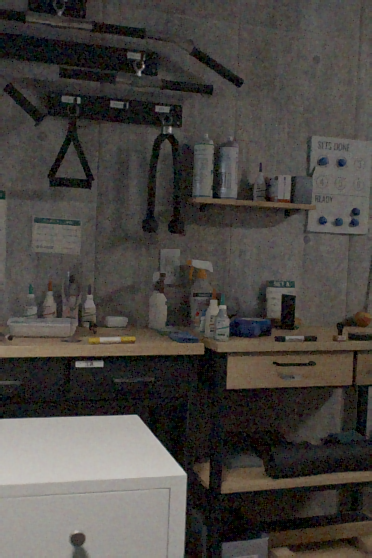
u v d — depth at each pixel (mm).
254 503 2498
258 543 2114
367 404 2569
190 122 2330
